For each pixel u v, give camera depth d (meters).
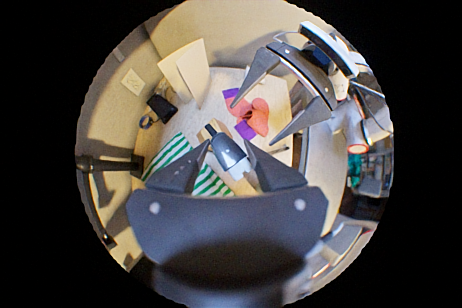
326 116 0.088
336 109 0.271
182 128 0.262
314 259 0.138
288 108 0.286
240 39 0.174
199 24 0.094
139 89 0.197
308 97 0.351
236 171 0.132
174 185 0.053
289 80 0.323
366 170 0.657
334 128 0.314
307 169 0.309
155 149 0.251
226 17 0.077
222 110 0.273
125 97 0.149
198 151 0.102
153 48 0.131
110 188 0.122
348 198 0.999
